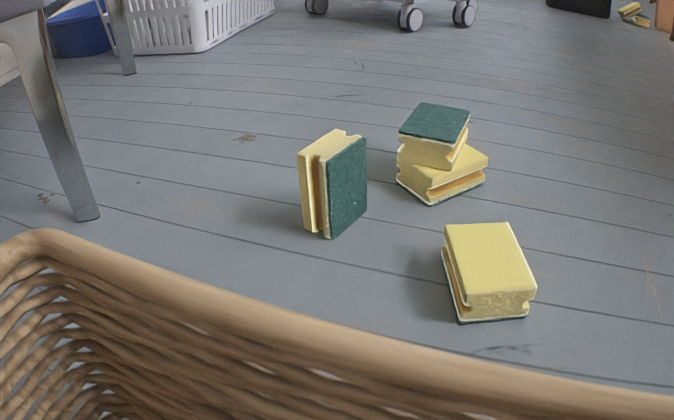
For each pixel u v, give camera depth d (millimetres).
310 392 195
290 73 997
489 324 423
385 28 1304
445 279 475
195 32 1137
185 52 1185
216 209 592
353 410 188
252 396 215
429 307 446
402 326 428
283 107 844
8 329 223
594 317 415
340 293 467
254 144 731
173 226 566
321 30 1303
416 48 1129
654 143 713
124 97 960
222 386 222
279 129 770
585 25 1476
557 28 1389
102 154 740
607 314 416
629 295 433
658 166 648
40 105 474
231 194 618
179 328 211
